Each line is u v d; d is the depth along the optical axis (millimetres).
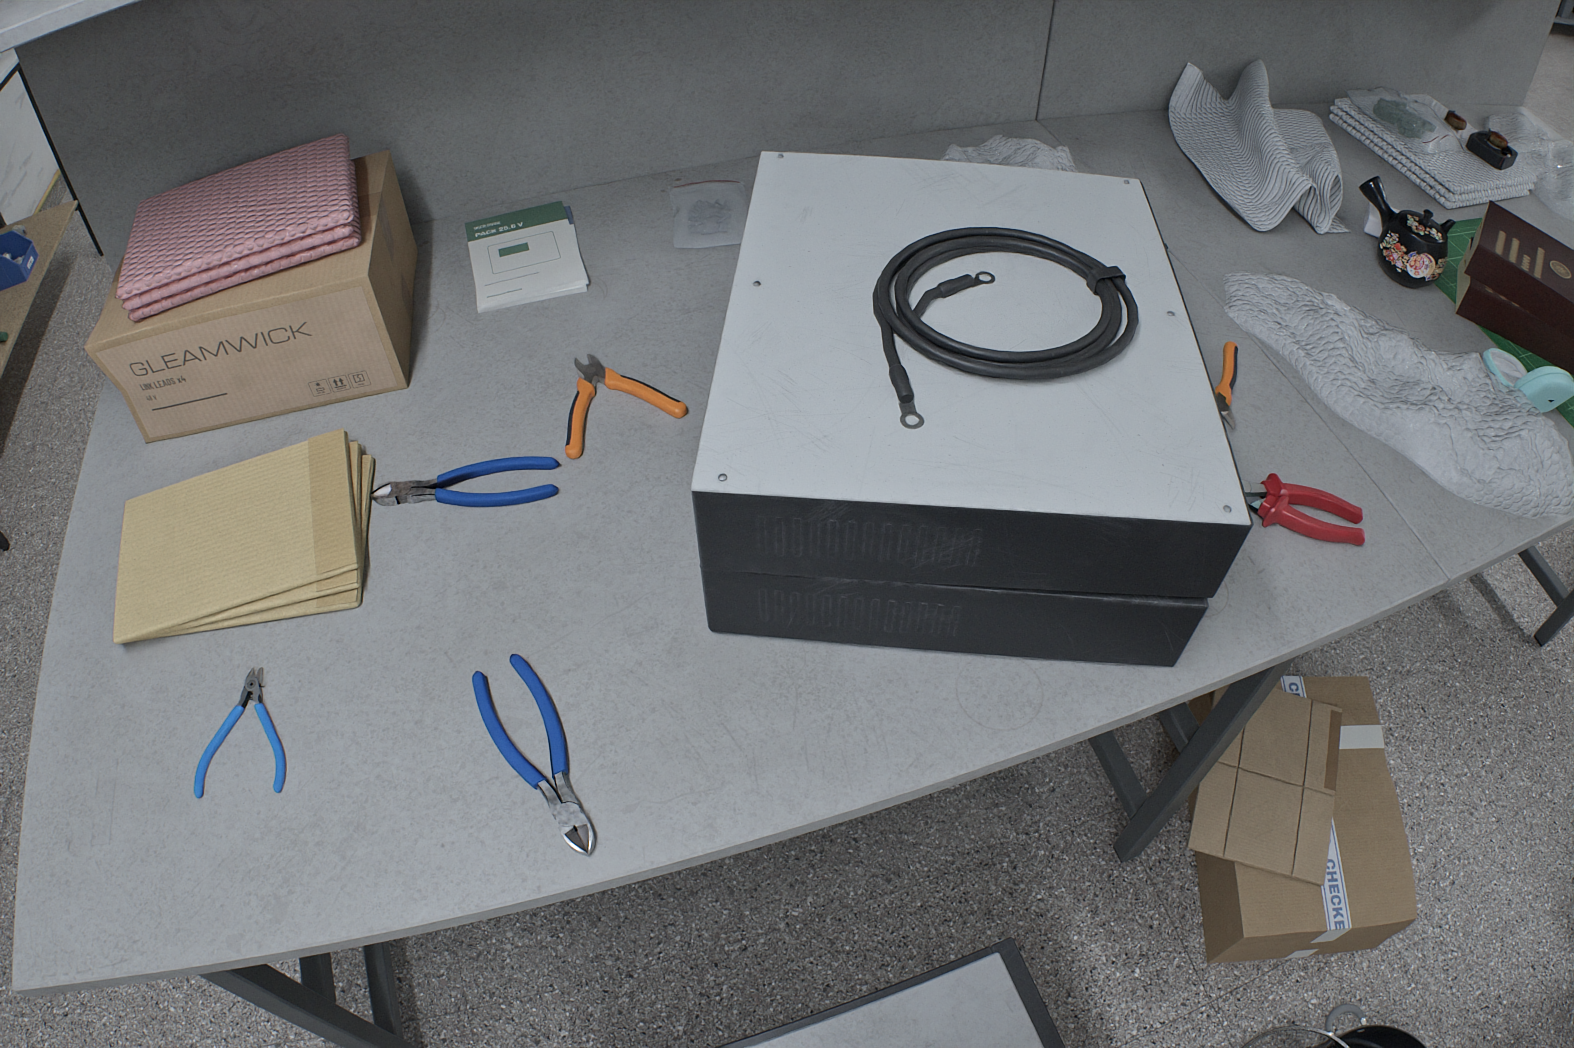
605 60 1093
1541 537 850
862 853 1640
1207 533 620
